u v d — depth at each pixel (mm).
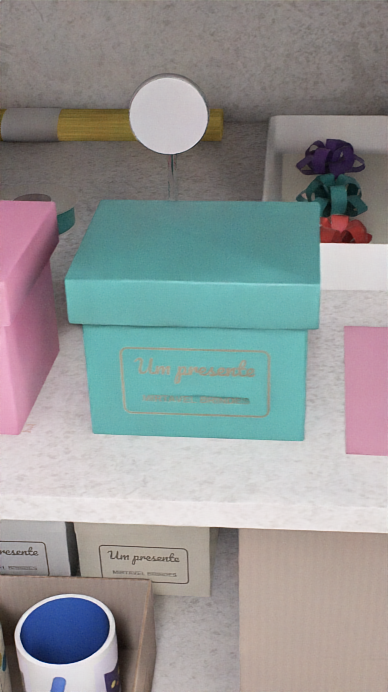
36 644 871
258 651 799
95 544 975
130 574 991
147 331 576
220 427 604
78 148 1057
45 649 883
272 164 991
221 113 1060
